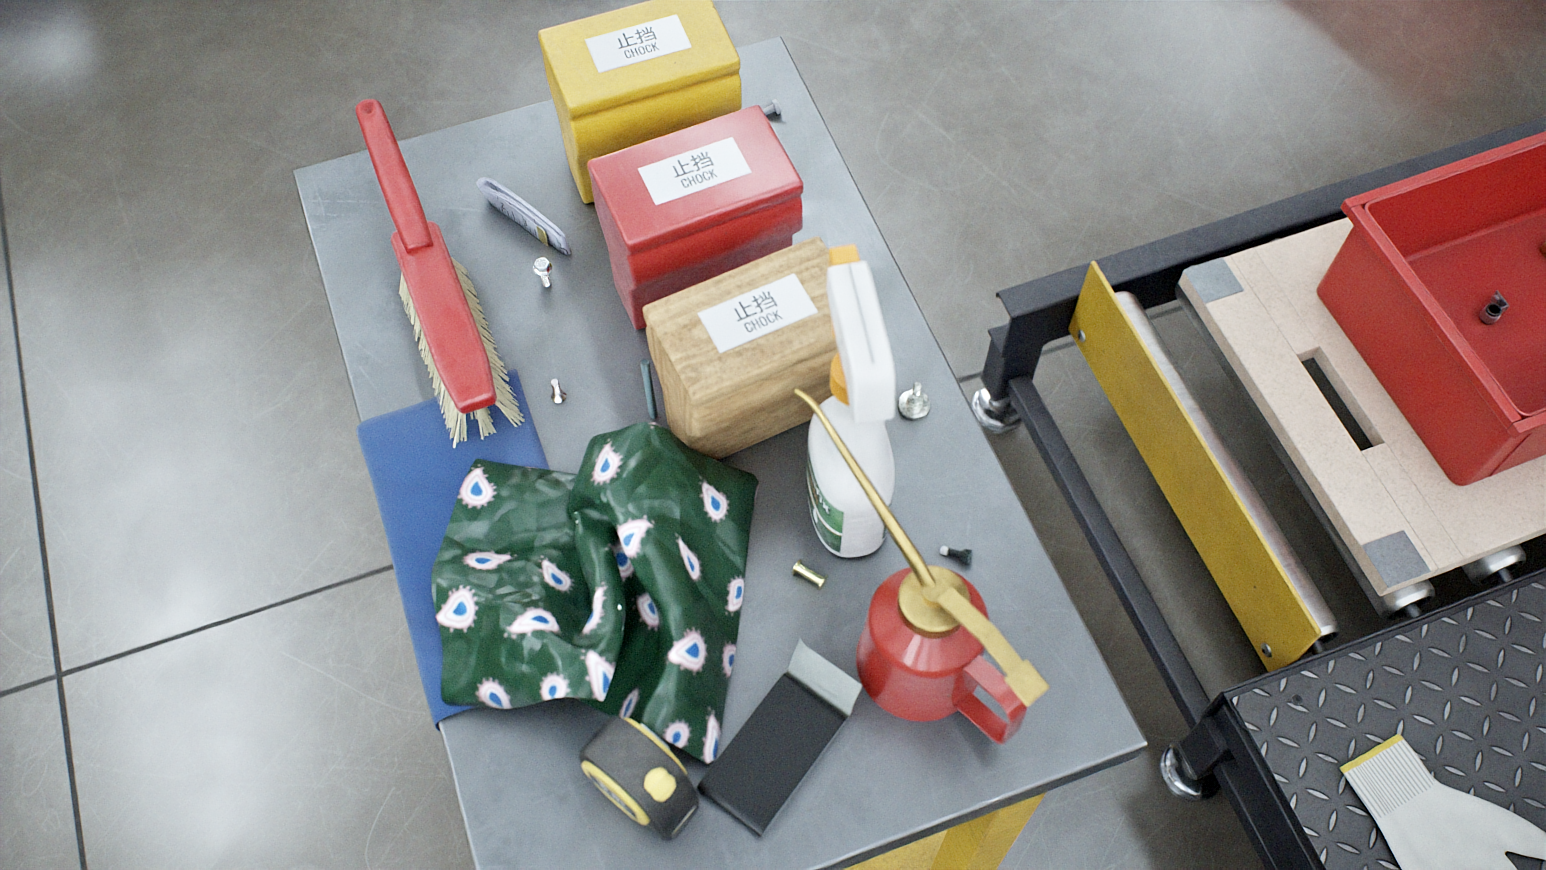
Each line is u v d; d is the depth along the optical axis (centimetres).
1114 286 158.5
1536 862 125.1
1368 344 146.4
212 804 157.2
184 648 166.5
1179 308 187.7
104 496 176.8
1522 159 144.6
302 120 207.1
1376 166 199.0
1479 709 132.2
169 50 214.6
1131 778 156.5
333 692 163.4
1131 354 148.7
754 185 91.3
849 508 84.8
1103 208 196.3
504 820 83.7
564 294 102.7
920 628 77.8
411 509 93.8
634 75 96.2
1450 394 136.3
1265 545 134.2
